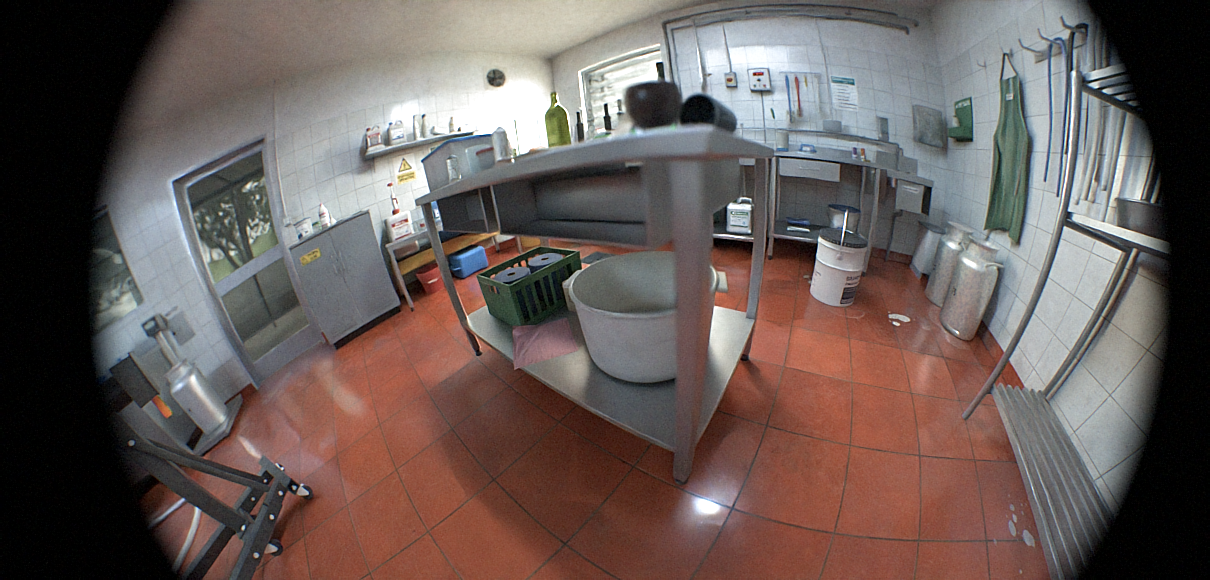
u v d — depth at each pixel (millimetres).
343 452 573
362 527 321
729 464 674
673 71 2227
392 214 1910
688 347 400
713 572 371
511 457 749
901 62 899
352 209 1534
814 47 1360
